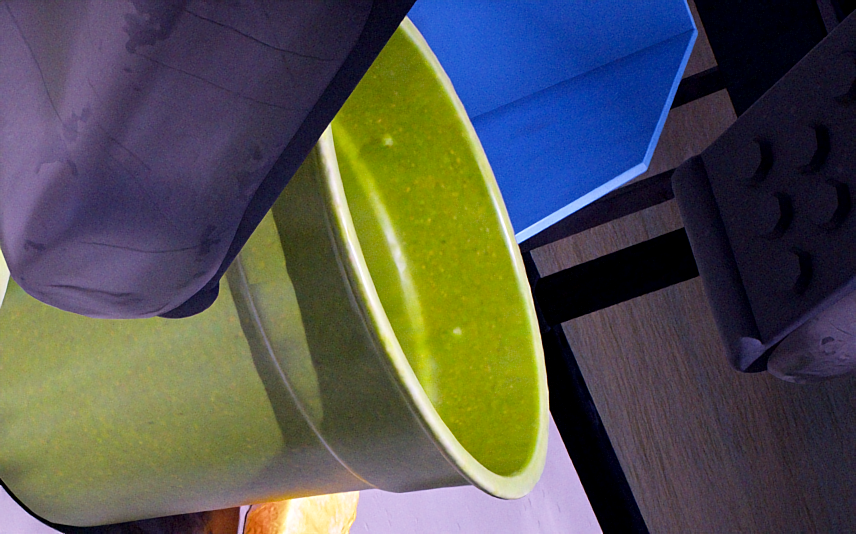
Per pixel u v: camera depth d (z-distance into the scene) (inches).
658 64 26.24
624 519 166.35
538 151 24.20
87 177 3.45
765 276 4.51
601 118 24.36
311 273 14.04
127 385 15.37
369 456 14.91
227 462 15.54
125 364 15.31
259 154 3.40
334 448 14.91
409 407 14.23
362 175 17.59
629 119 23.44
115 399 15.50
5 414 16.14
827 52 4.36
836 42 4.34
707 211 4.68
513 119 27.45
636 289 151.67
